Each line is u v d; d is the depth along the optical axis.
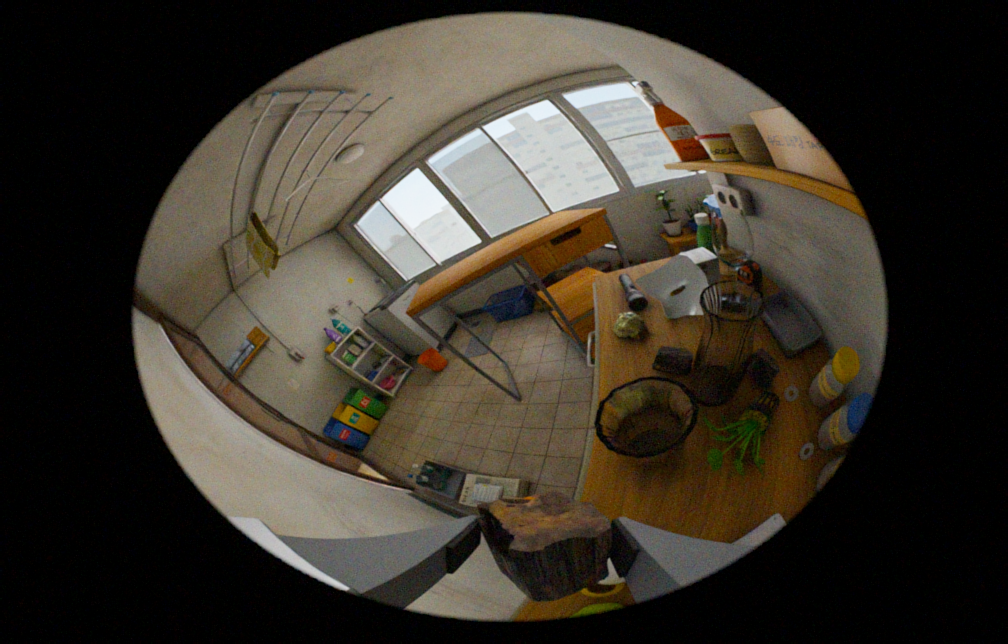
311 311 1.896
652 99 0.149
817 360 0.102
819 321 0.116
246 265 1.042
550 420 1.180
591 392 1.211
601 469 0.226
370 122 0.633
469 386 1.800
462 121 1.137
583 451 0.911
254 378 1.125
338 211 1.830
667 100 0.153
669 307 0.387
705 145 0.151
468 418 1.486
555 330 1.881
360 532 0.203
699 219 0.370
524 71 0.496
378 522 0.332
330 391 1.818
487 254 1.099
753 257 0.321
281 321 1.563
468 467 1.096
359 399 1.845
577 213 1.000
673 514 0.105
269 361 1.338
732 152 0.119
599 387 0.354
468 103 0.883
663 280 0.406
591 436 0.292
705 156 0.216
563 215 1.110
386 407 2.064
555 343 1.745
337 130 0.524
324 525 0.144
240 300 1.146
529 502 0.051
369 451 1.564
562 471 0.856
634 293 0.444
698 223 0.383
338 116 0.394
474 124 1.166
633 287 0.479
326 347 1.954
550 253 0.935
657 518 0.112
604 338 0.444
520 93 0.839
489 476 0.953
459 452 1.233
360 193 1.775
